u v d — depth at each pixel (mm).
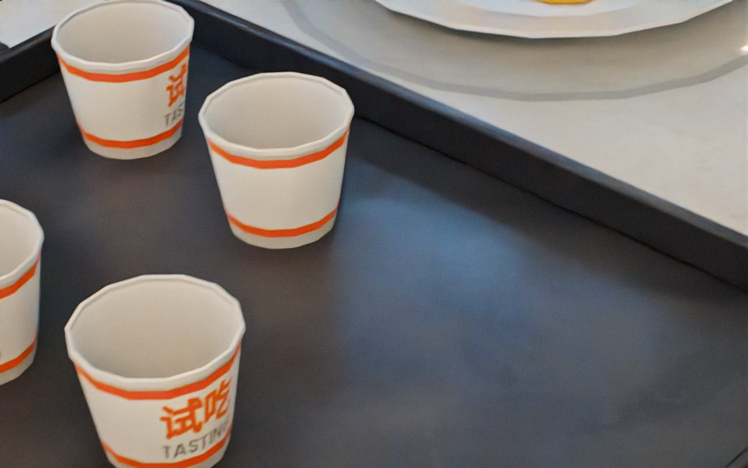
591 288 637
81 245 665
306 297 638
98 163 707
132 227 673
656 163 704
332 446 577
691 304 628
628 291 635
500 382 599
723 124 724
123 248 663
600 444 574
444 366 606
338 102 661
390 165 700
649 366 603
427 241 661
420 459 571
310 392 598
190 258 657
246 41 752
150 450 557
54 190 693
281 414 590
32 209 684
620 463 567
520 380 600
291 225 653
